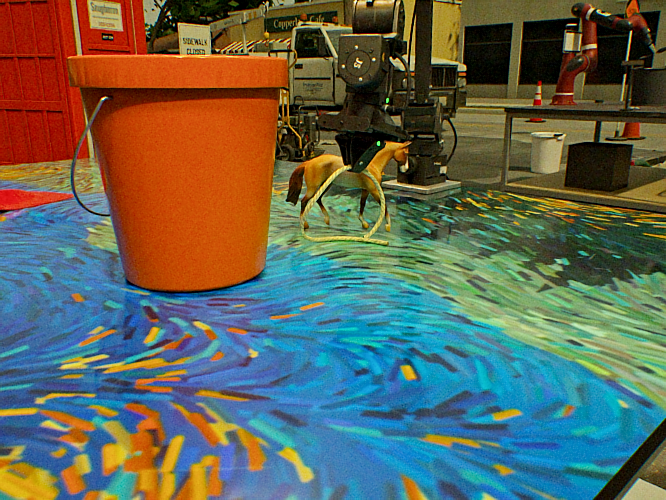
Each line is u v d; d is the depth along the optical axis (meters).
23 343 0.598
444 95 11.008
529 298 0.714
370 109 0.880
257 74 0.670
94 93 0.666
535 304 0.695
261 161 0.729
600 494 0.385
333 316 0.661
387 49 0.843
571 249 0.917
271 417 0.465
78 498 0.378
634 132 10.012
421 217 1.130
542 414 0.469
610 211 1.174
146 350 0.581
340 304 0.696
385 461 0.412
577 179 4.414
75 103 5.595
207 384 0.516
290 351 0.577
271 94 0.717
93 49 5.734
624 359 0.560
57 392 0.505
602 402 0.487
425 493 0.380
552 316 0.660
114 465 0.409
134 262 0.734
